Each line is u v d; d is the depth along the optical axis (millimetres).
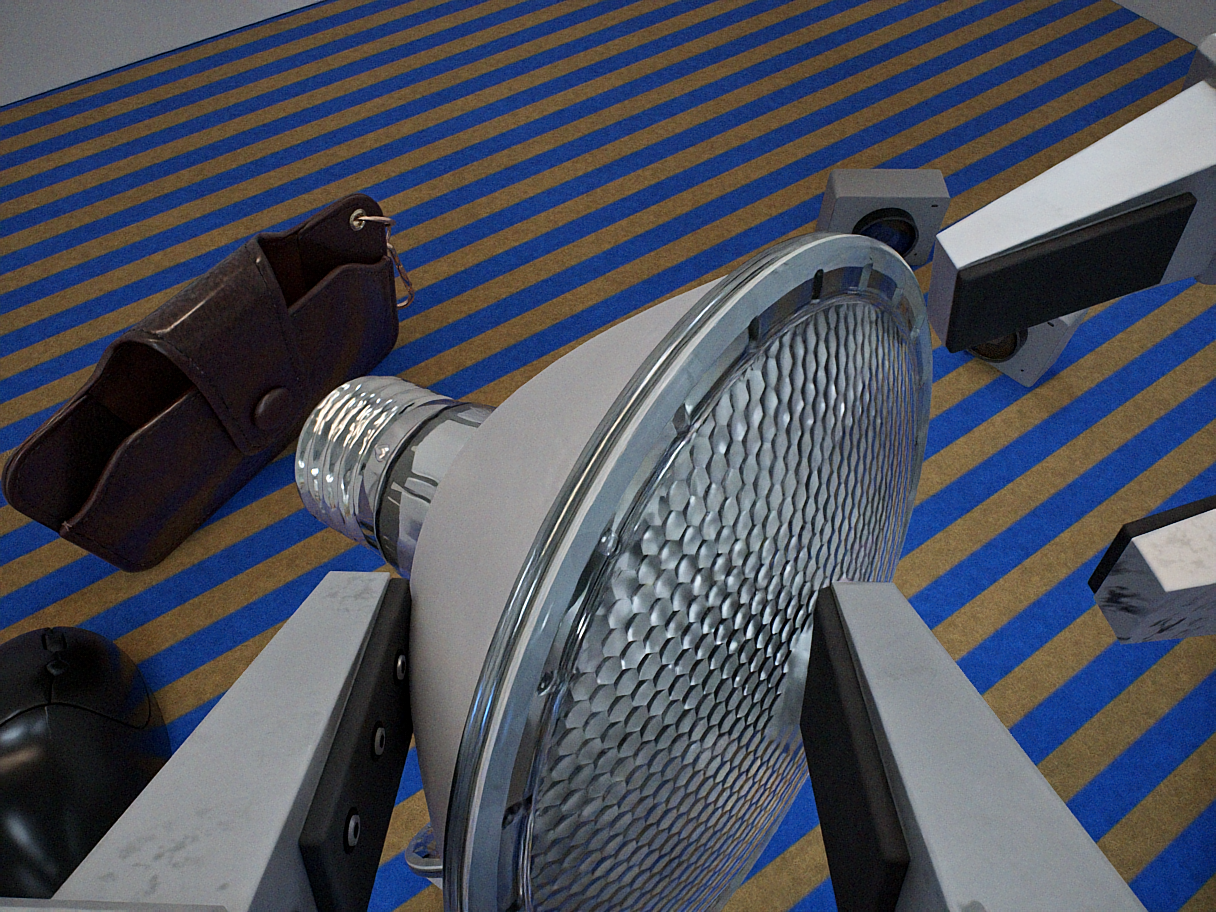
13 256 459
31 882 257
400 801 307
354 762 75
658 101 534
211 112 528
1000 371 416
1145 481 381
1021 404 405
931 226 434
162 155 505
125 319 434
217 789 67
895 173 429
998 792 67
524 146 510
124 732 286
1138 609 99
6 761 258
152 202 483
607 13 589
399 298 442
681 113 527
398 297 442
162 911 54
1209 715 324
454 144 511
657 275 451
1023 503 375
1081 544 364
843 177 427
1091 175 117
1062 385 411
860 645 83
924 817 65
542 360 419
